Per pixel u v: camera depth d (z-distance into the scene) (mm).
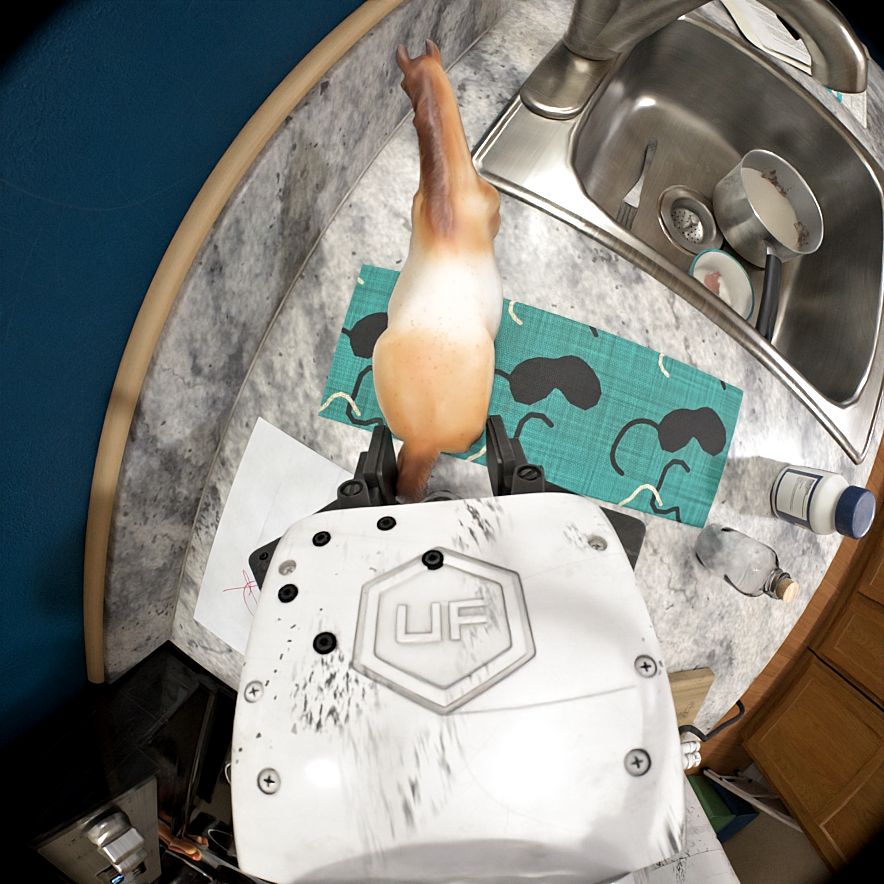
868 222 225
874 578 898
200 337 194
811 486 198
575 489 257
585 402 251
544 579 79
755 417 242
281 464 272
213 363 219
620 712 51
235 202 158
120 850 94
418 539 93
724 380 242
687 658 264
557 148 233
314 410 267
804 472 214
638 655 61
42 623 137
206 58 89
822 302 310
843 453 235
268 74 126
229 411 267
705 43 217
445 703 56
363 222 251
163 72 78
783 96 212
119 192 102
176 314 166
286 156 167
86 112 61
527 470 138
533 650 65
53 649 148
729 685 264
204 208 150
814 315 322
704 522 252
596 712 52
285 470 272
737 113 289
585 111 225
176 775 283
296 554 91
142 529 211
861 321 240
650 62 282
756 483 247
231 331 221
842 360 262
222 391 245
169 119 99
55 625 151
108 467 169
